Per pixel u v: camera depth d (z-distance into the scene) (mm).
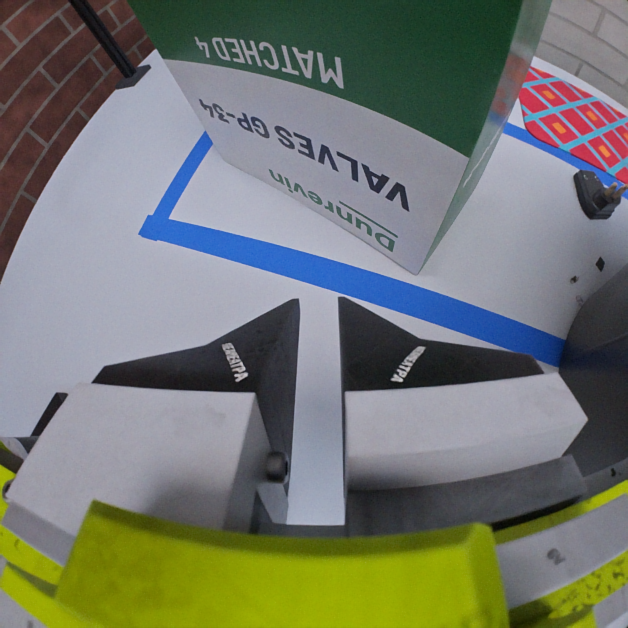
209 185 303
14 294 338
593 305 177
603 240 219
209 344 67
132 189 327
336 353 242
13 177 381
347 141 152
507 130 265
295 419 235
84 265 313
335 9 75
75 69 385
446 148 110
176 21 118
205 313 268
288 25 93
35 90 328
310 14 82
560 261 225
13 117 315
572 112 256
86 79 426
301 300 256
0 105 272
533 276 227
